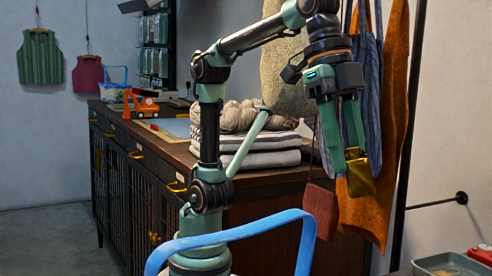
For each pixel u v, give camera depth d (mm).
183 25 3326
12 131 3746
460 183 1397
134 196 2109
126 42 4048
